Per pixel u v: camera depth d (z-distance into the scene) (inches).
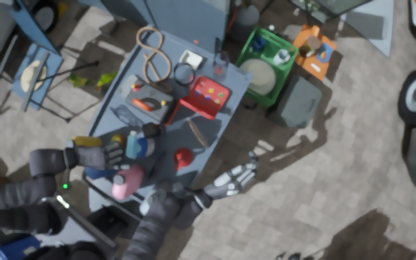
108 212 56.69
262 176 68.57
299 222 67.65
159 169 35.02
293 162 68.89
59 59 53.23
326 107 70.05
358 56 71.41
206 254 66.86
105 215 54.16
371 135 69.57
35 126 68.93
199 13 42.31
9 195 13.32
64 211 29.11
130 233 57.40
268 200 68.12
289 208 67.96
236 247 67.06
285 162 68.88
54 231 27.32
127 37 71.11
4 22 47.33
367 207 67.91
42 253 26.14
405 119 61.58
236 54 70.86
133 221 57.64
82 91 69.91
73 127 69.11
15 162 67.98
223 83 35.90
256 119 69.63
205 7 38.84
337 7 50.33
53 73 52.66
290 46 47.89
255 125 69.51
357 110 70.09
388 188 68.34
